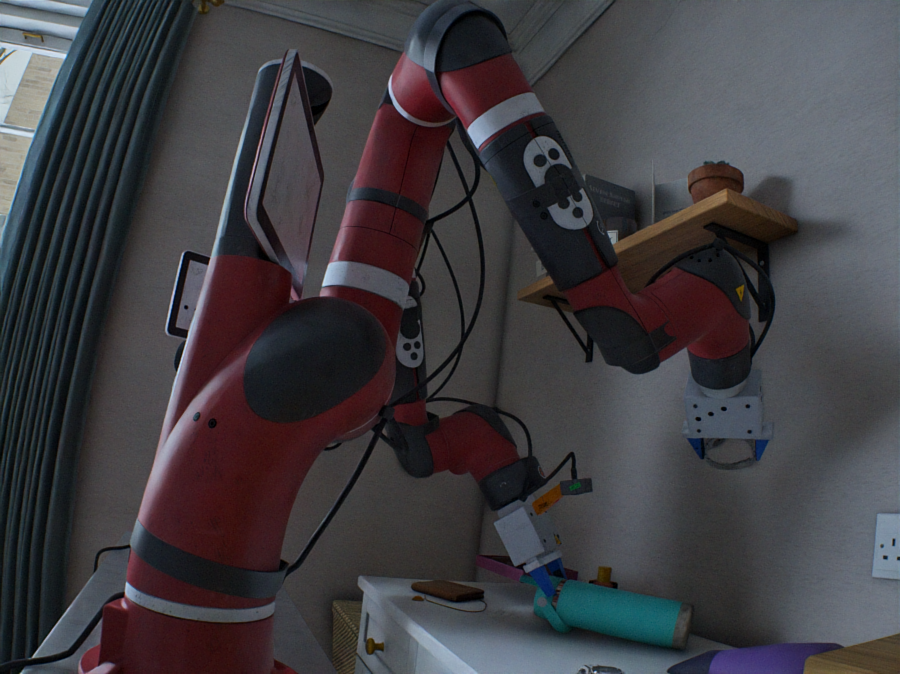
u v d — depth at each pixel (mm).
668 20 1375
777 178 991
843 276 832
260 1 1832
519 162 652
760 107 1050
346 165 1870
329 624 1621
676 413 1143
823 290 866
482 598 1135
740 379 752
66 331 1426
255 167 465
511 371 1858
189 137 1703
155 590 447
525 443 1687
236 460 464
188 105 1716
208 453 463
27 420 1347
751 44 1087
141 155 1597
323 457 1700
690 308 674
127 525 1474
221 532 460
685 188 1158
